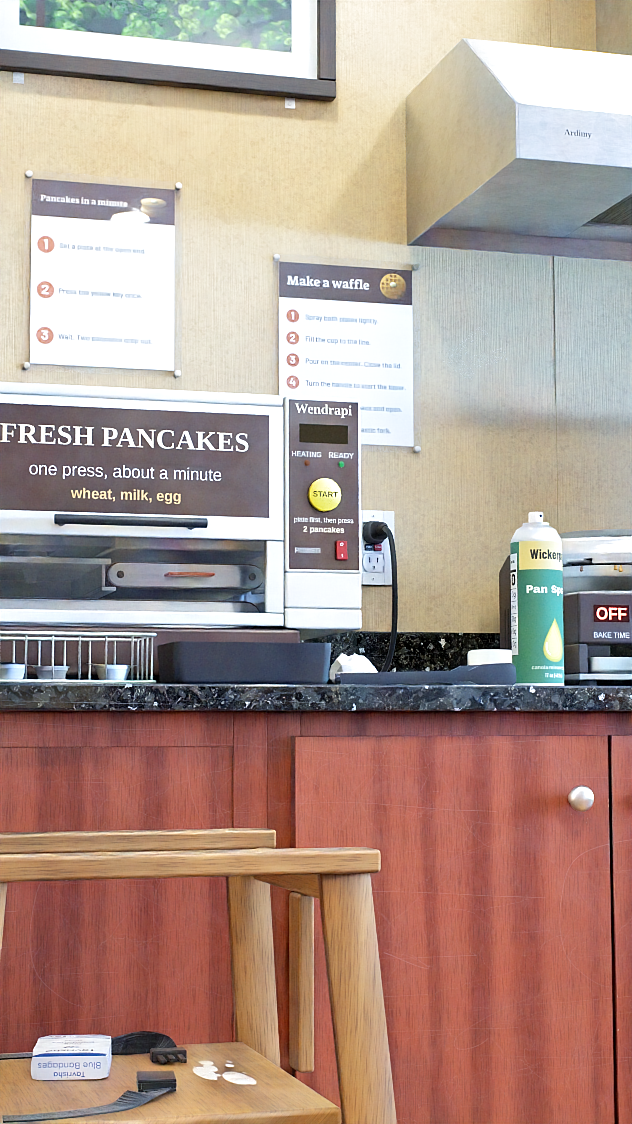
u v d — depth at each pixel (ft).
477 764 7.135
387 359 9.455
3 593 8.380
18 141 9.044
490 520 9.539
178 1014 6.799
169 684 6.740
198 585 7.741
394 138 9.589
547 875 7.171
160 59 9.247
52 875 4.926
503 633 9.145
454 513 9.488
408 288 9.523
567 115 8.195
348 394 9.380
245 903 6.298
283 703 6.848
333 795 6.966
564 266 9.788
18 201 9.016
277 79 9.366
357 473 7.701
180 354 9.169
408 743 7.066
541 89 8.358
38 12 9.098
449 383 9.547
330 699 6.898
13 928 6.665
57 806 6.748
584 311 9.796
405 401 9.461
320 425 7.674
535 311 9.718
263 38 9.408
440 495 9.477
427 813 7.061
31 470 7.329
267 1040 6.315
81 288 9.052
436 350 9.544
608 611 7.793
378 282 9.480
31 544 7.566
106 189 9.132
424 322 9.541
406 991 6.973
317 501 7.617
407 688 6.985
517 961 7.105
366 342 9.432
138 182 9.191
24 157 9.045
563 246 9.783
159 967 6.796
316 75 9.468
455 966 7.035
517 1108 7.050
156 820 6.843
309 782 6.945
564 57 8.834
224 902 6.884
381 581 9.326
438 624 9.409
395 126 9.597
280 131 9.421
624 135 8.264
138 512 7.431
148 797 6.842
